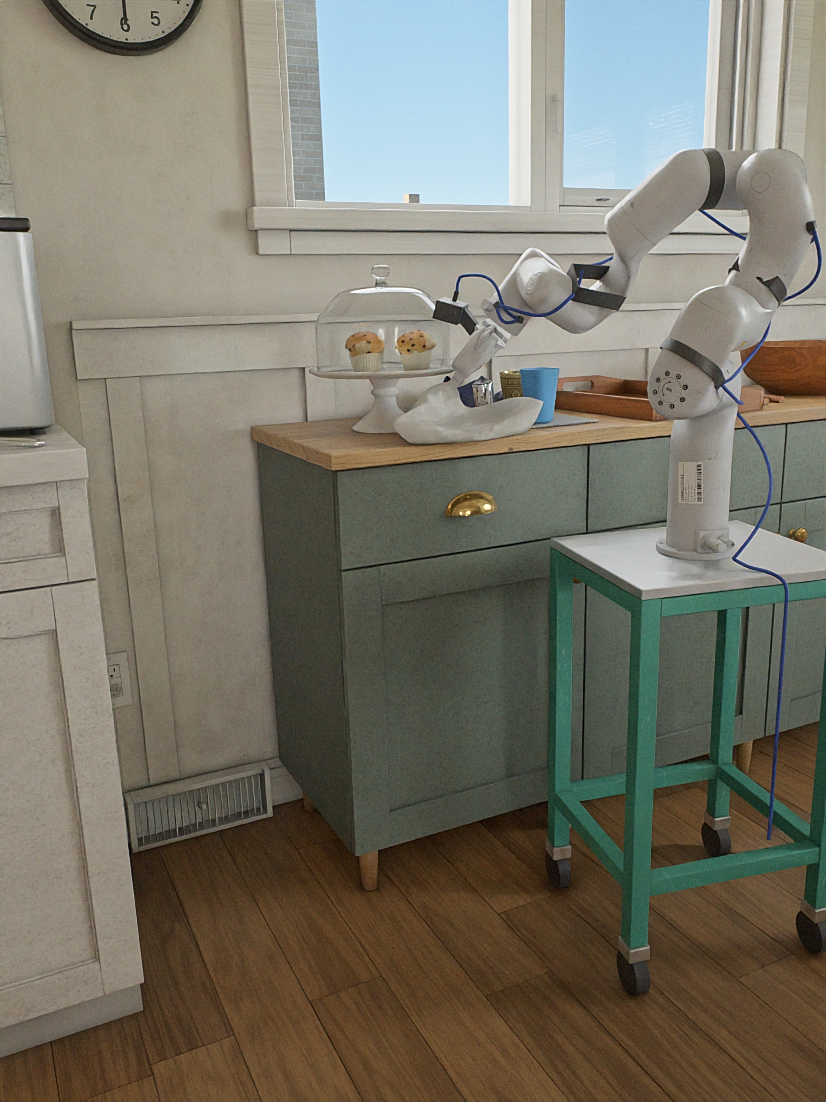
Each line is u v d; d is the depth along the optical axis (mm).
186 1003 1512
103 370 1754
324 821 2037
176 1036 1443
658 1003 1483
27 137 1628
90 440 1780
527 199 2170
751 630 2031
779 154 1262
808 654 2141
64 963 1352
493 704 1776
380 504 1573
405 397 2049
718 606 1368
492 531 1683
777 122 2338
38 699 1256
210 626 1964
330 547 1596
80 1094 1341
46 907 1323
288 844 1953
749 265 1336
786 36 2294
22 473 1149
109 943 1368
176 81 1714
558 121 2122
